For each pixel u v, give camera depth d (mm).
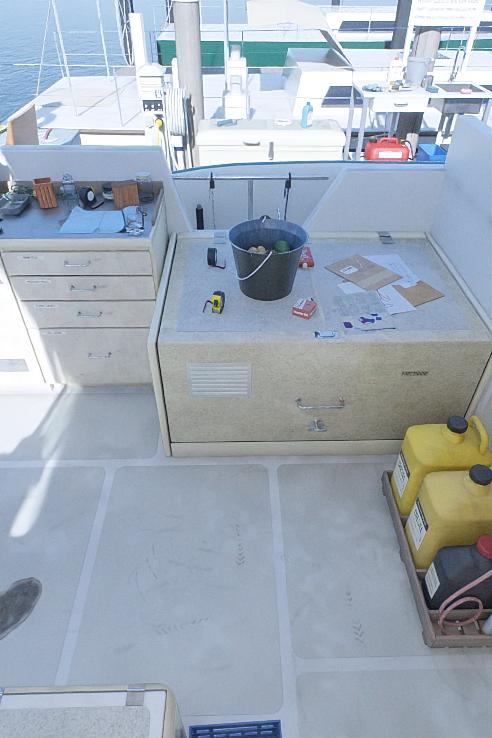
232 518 1985
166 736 1065
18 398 2502
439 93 3945
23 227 2058
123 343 2338
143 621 1677
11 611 1697
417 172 2345
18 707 1103
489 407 1998
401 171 2341
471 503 1540
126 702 1110
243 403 2001
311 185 2843
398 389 1971
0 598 1730
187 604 1722
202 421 2064
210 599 1736
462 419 1710
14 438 2298
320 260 2279
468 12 4047
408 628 1668
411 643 1632
